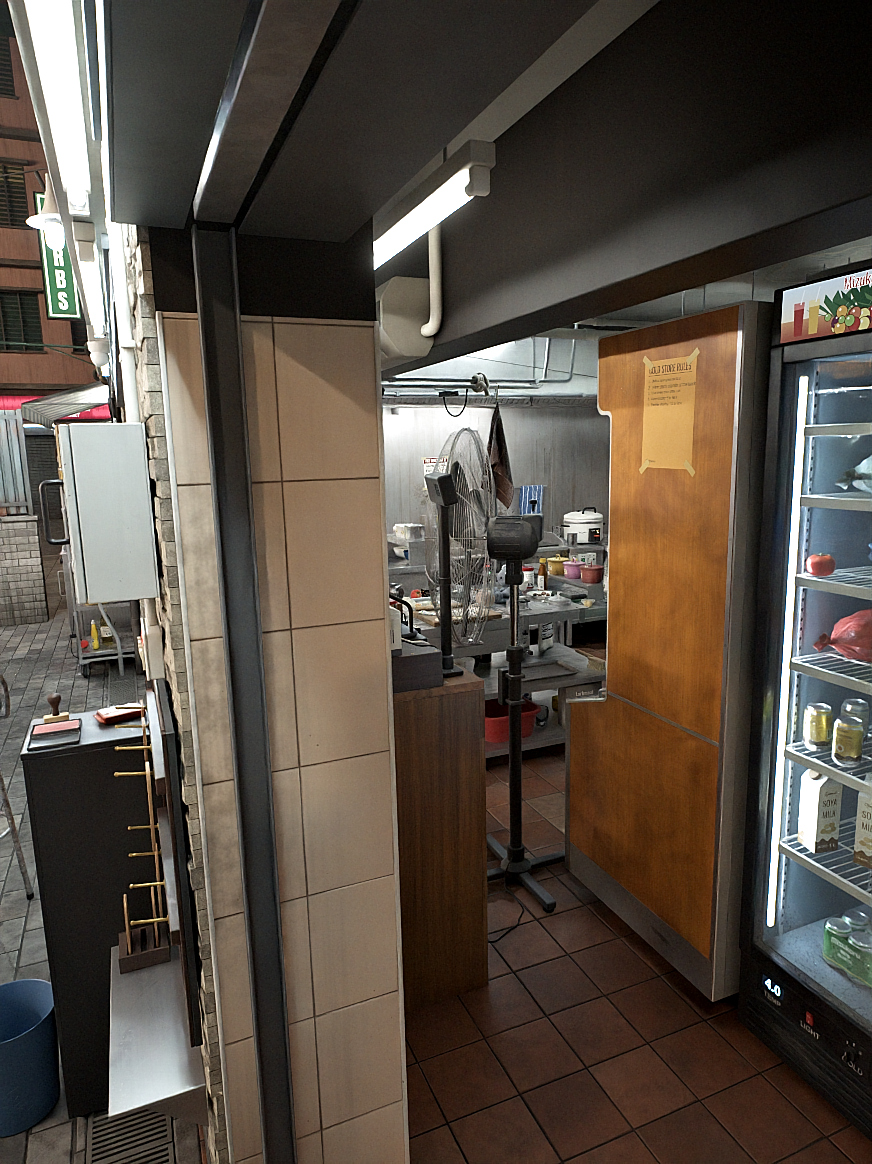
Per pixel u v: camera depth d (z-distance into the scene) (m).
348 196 0.995
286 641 1.283
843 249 3.527
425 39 0.619
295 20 0.594
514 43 0.628
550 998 2.283
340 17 0.651
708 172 1.428
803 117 1.228
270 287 1.183
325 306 1.221
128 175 0.902
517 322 2.214
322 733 1.334
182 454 1.171
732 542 1.893
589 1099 1.926
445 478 2.042
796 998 1.917
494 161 1.429
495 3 0.571
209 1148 1.635
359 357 1.256
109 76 0.667
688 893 2.178
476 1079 1.996
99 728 1.856
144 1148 1.820
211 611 1.225
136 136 0.793
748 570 1.925
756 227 1.336
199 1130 1.866
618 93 1.647
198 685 1.236
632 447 2.228
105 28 0.592
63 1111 1.931
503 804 3.533
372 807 1.397
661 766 2.239
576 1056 2.065
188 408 1.164
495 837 3.233
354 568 1.310
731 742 1.996
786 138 1.262
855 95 1.142
